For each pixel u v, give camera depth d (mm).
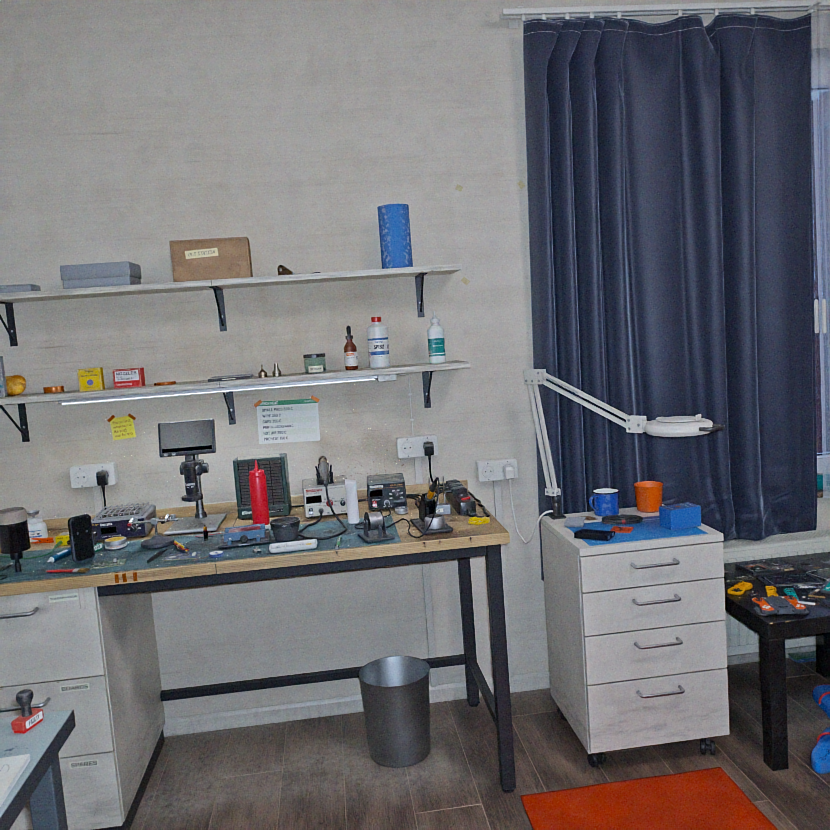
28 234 2579
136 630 2459
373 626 2841
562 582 2460
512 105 2728
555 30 2570
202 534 2415
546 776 2361
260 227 2665
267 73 2621
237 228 2656
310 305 2709
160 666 2762
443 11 2671
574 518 2568
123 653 2297
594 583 2269
